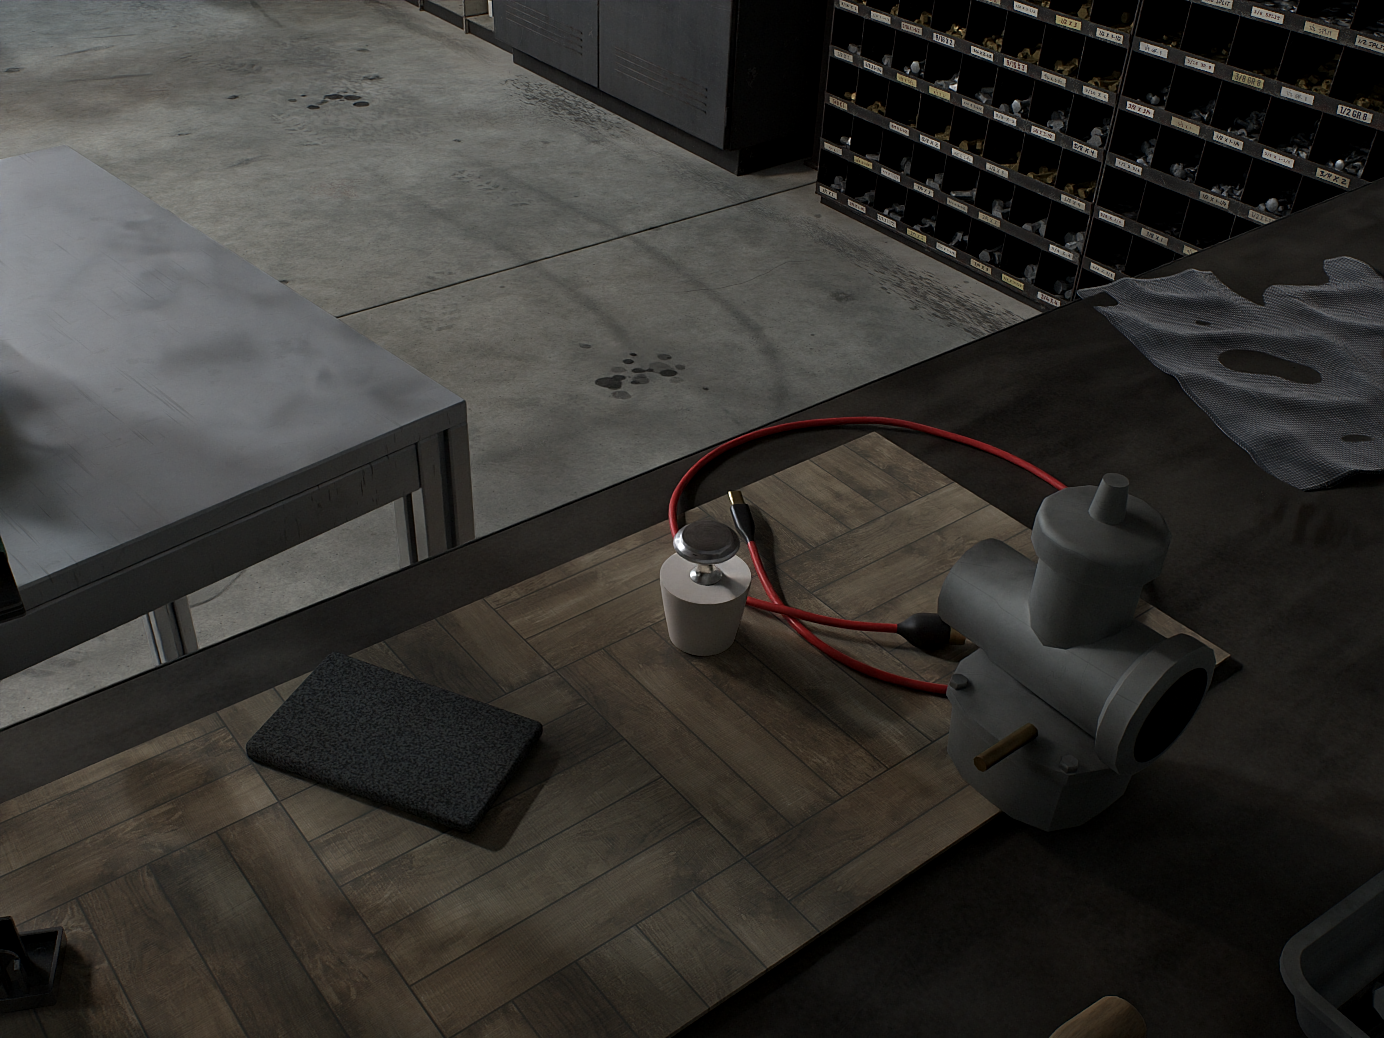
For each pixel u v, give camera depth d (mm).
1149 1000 521
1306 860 580
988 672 587
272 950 517
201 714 625
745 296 3029
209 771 590
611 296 3003
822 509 769
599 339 2840
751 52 3408
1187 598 724
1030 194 2985
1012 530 760
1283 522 785
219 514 778
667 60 3571
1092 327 975
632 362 2766
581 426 2560
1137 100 2624
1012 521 767
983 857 574
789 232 3321
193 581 789
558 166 3608
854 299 3039
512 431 2536
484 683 642
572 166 3612
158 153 3570
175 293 983
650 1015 501
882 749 617
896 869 561
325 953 517
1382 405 896
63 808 570
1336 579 743
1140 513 527
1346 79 2342
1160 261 2859
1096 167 2914
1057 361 932
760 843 570
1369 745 639
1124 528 518
